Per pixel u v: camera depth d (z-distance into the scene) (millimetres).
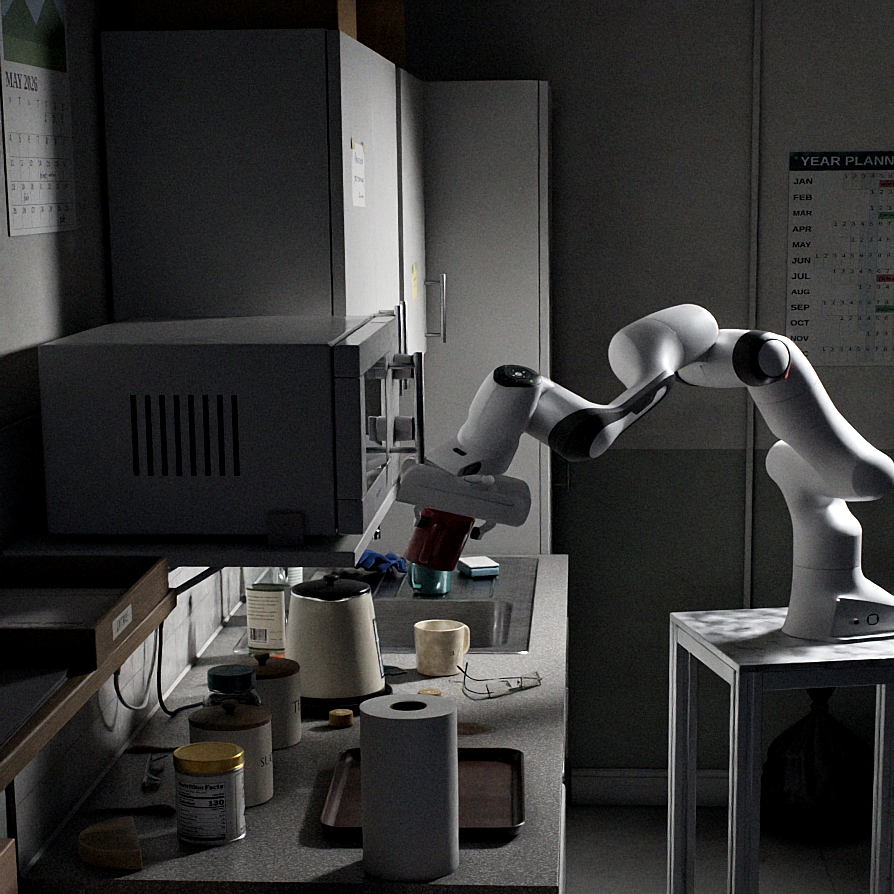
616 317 4709
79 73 2563
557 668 3211
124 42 2636
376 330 2363
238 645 3375
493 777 2614
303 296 2689
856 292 4658
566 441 2785
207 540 2239
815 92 4575
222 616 3546
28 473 2296
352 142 2746
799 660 3120
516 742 2790
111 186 2676
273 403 2172
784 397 3139
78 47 2557
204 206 2673
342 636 2924
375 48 3542
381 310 3130
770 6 4543
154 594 1924
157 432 2187
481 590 3844
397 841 2233
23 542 2236
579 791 4936
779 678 3113
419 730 2207
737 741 3121
